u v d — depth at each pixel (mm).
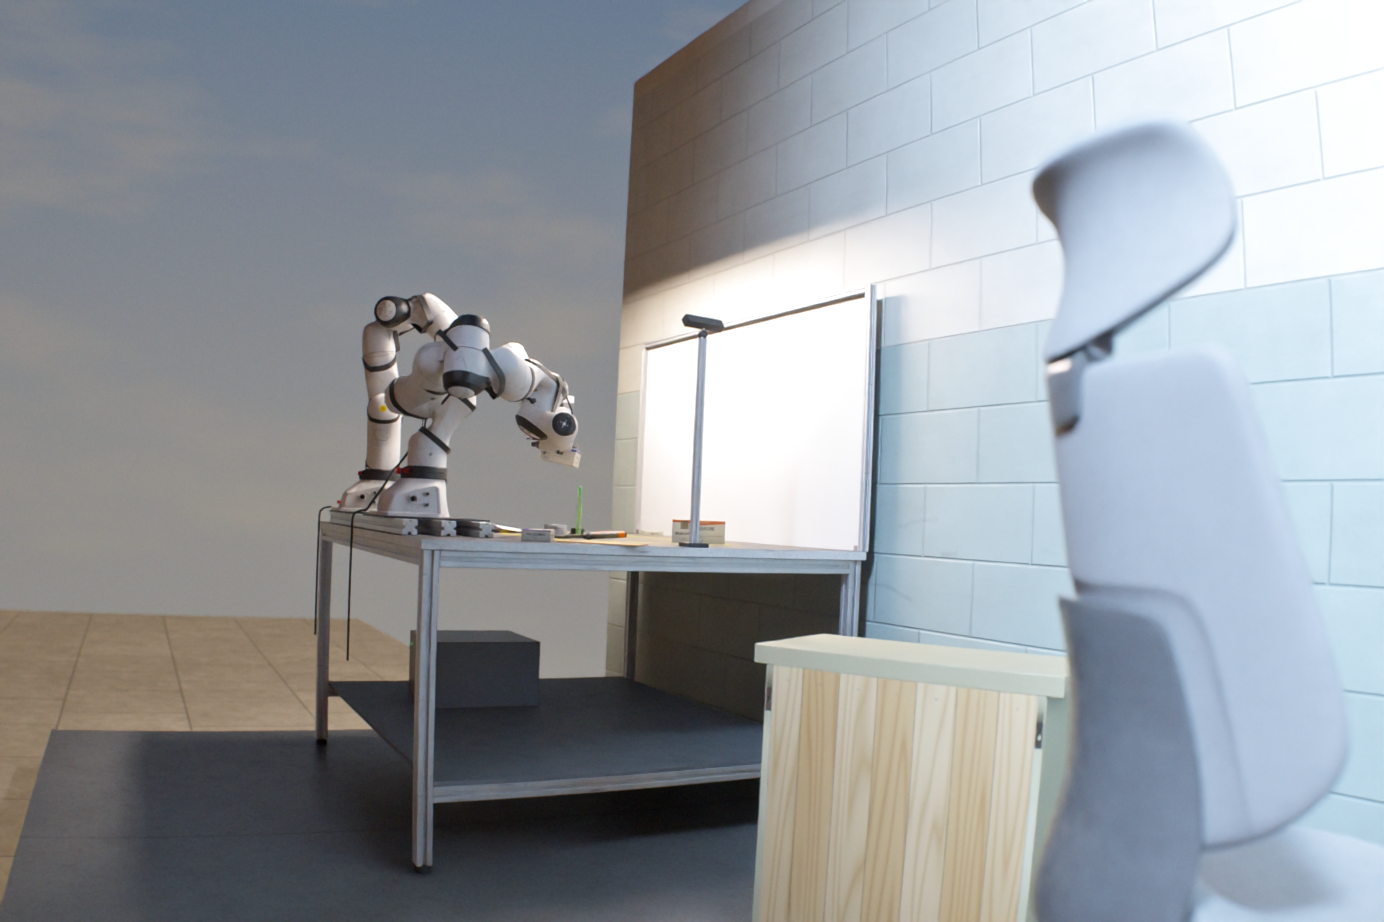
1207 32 2121
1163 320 2245
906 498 3006
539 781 2602
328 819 2827
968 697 1952
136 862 2293
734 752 2987
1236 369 773
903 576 2998
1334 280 1864
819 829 2121
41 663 5567
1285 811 764
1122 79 2346
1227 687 800
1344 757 736
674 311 4308
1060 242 1042
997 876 1890
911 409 3006
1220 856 1060
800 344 3422
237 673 5914
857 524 3113
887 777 2040
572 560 2660
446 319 3386
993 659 2077
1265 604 767
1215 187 817
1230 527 784
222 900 2137
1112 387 888
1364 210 1800
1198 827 816
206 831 2597
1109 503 906
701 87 4208
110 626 7400
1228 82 2078
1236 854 1067
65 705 4556
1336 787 1794
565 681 4121
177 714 4651
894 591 3028
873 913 2035
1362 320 1809
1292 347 1950
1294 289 1946
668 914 2293
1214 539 798
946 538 2850
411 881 2396
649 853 2736
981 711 1935
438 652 3411
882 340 3135
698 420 2843
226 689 5390
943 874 1954
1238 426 767
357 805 2993
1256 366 2027
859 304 3156
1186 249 833
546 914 2253
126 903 2036
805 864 2135
